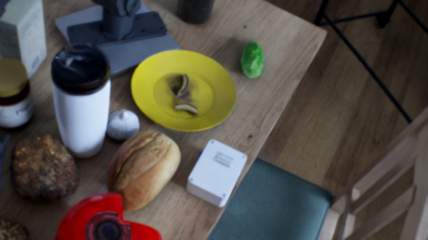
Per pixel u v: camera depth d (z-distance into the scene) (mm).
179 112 923
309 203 1207
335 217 1224
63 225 638
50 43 983
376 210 1771
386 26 2478
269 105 979
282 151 1866
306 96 2064
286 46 1096
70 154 800
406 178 1886
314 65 2190
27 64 884
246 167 880
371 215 1754
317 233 1163
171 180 837
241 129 930
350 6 2525
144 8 1071
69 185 768
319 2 2494
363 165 1890
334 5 2503
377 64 2276
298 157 1861
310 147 1900
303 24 1155
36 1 834
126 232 636
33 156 765
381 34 2427
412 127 962
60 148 796
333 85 2133
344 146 1933
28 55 875
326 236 1186
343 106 2066
